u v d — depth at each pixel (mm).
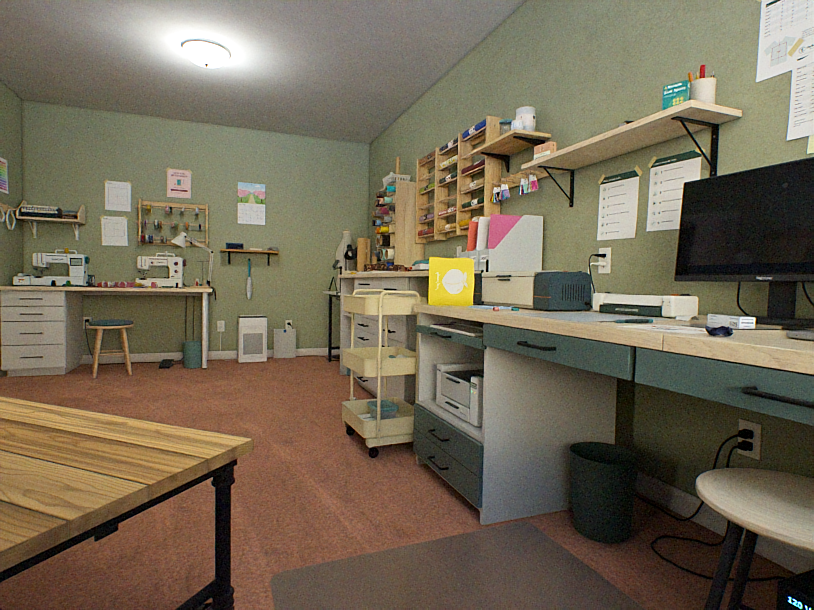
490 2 2711
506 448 1670
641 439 1936
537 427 1713
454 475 1805
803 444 1398
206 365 4448
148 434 1107
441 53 3320
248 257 5092
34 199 4398
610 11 2099
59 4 2812
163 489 863
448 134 3597
